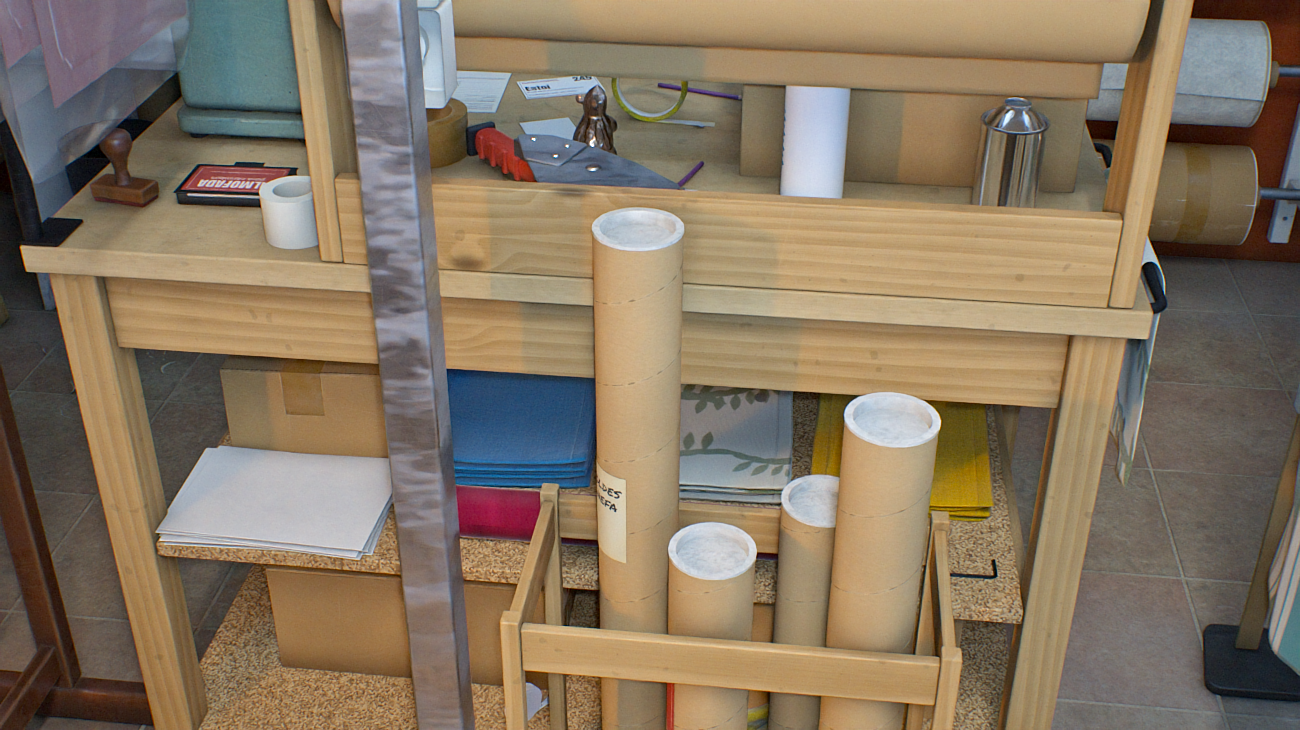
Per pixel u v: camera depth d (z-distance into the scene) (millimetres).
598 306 1319
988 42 1254
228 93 1680
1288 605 1564
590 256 1401
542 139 1552
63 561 2403
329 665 1923
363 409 1786
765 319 1446
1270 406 2813
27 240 1471
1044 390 1449
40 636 2018
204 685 1906
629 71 1435
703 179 1612
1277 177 3228
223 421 2758
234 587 2348
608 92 1837
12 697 1940
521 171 1565
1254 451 2683
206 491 1740
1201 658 2214
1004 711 1675
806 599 1442
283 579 1856
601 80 1873
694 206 1361
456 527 1448
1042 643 1593
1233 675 2160
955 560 1654
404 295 1275
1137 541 2456
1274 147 3194
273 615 1891
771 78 1422
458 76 1881
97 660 2203
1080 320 1372
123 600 2320
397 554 1660
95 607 2306
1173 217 3042
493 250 1410
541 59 1439
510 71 1450
